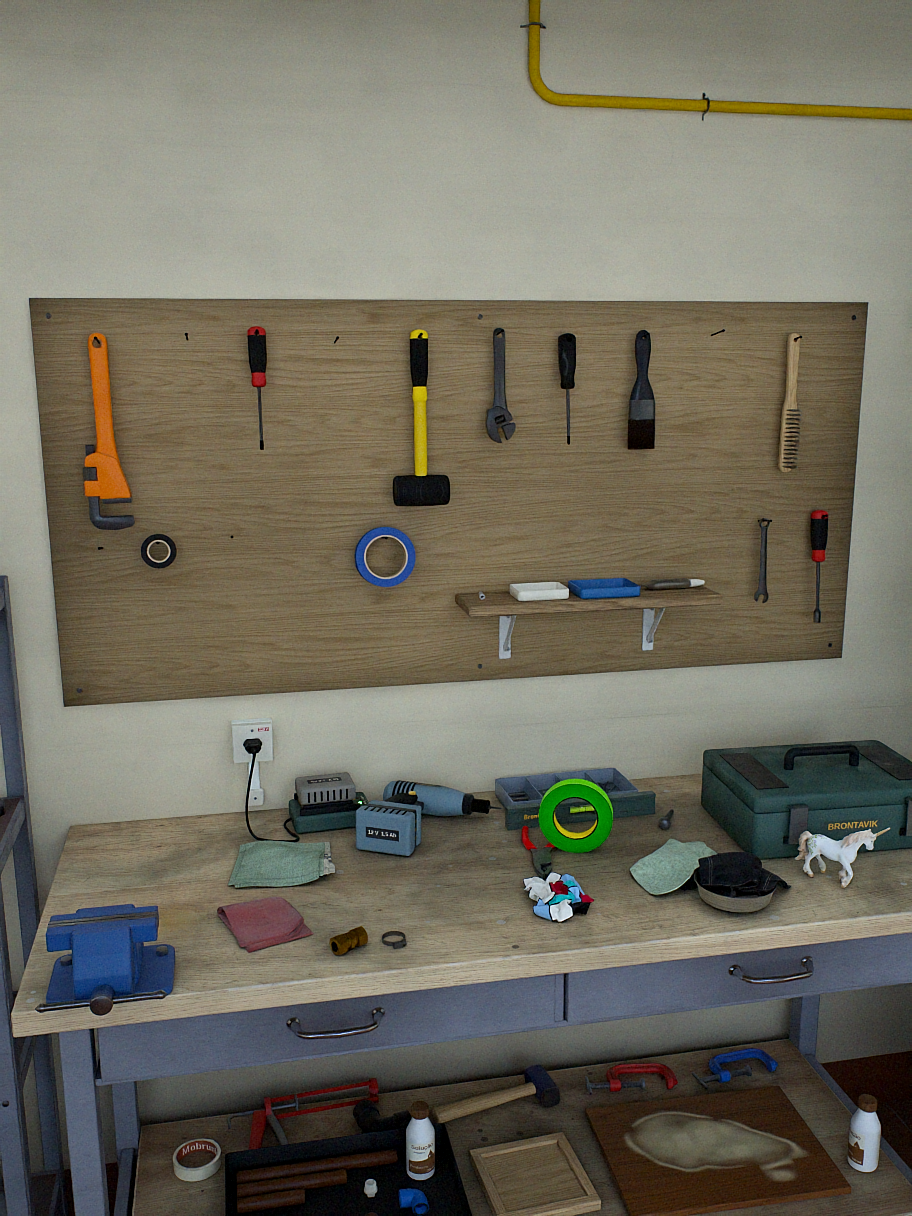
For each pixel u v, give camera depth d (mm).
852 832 1991
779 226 2168
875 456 2316
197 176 1939
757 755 2159
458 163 2022
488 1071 2448
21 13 1832
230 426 2026
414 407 2052
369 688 2203
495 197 2048
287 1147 2122
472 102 2004
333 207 1995
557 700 2290
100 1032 1615
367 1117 2206
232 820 2158
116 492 1961
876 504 2340
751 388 2212
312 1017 1679
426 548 2149
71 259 1927
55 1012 1536
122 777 2142
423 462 2068
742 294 2183
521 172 2048
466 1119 2264
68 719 2097
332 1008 1682
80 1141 1648
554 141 2048
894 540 2367
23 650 2053
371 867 1956
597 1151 2171
